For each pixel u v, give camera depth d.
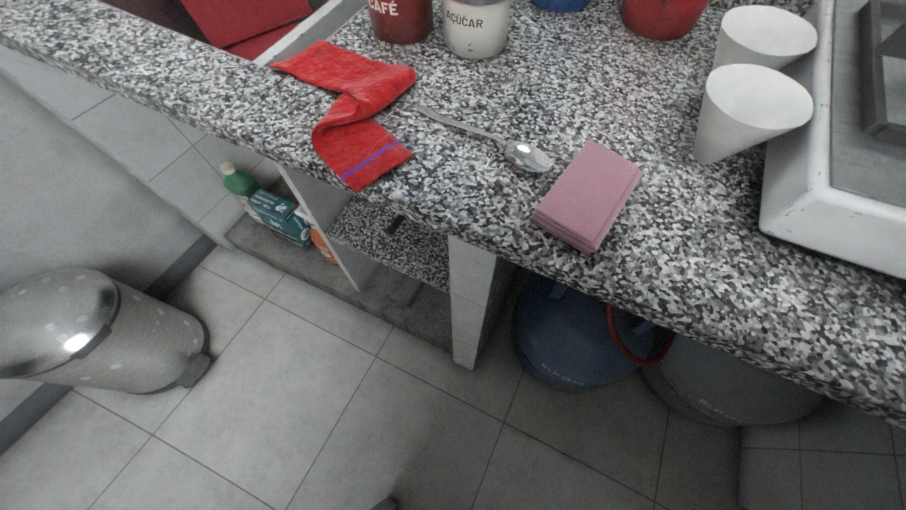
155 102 0.455
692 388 0.893
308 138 0.424
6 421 0.992
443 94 0.469
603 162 0.391
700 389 0.870
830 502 0.794
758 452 1.007
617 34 0.547
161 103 0.450
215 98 0.451
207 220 1.177
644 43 0.538
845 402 0.326
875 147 0.320
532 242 0.365
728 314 0.335
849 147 0.319
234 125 0.430
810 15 0.452
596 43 0.534
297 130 0.429
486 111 0.456
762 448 0.999
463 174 0.405
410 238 0.841
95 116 0.829
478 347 0.901
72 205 0.915
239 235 1.257
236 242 1.246
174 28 0.703
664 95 0.482
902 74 0.368
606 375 0.854
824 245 0.335
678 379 0.923
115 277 1.067
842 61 0.378
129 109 0.877
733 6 0.580
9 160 0.799
